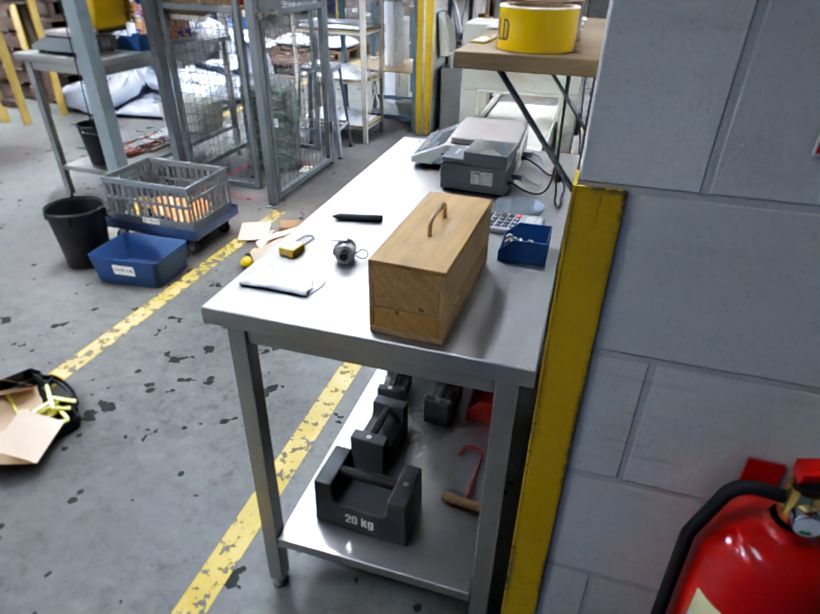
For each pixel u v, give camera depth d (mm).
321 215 1407
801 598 577
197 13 3223
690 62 517
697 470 732
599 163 581
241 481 1781
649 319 649
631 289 638
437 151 1696
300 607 1447
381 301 944
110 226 3096
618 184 586
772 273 587
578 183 598
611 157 575
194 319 2547
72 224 2764
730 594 612
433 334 943
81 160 3672
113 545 1587
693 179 564
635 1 506
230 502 1713
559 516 843
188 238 2982
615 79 540
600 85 546
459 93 5074
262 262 1189
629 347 674
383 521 1348
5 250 3070
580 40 801
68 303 2637
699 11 497
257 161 3570
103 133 3203
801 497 576
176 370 2239
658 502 776
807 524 571
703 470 730
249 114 3421
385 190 1565
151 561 1548
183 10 3272
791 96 509
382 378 1906
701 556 647
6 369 2225
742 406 670
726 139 539
